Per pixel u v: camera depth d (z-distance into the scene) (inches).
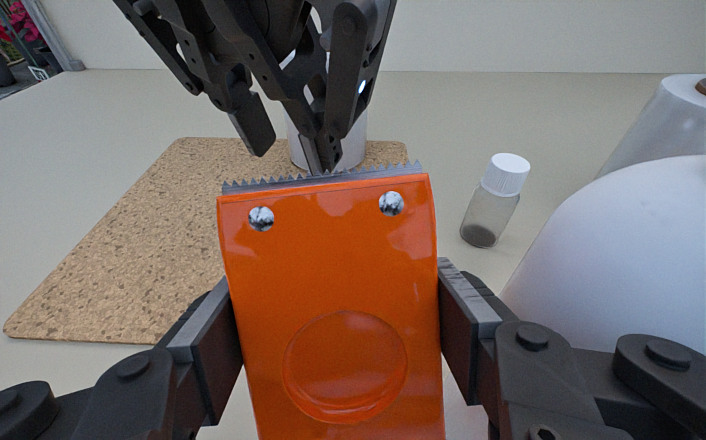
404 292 3.16
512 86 22.97
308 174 3.11
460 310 2.65
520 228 11.81
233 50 4.99
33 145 16.77
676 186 2.38
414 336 3.23
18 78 48.50
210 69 5.51
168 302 9.31
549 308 3.01
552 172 14.60
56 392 7.62
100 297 9.45
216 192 13.32
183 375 2.33
